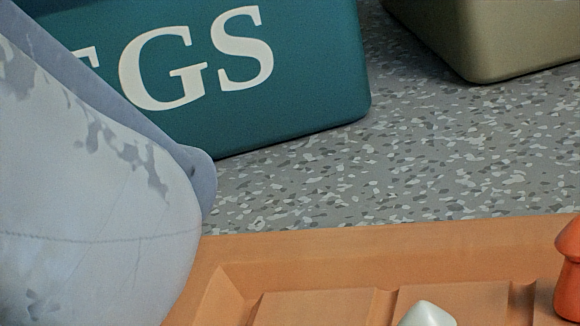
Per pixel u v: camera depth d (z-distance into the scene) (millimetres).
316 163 442
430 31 492
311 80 451
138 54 433
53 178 66
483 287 330
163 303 75
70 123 67
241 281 357
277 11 440
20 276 67
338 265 353
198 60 439
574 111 443
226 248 366
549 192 402
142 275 72
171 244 74
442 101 466
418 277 347
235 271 359
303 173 438
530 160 420
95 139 68
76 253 68
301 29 444
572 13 465
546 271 340
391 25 531
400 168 430
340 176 432
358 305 332
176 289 76
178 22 433
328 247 358
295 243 362
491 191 408
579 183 403
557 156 419
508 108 453
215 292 351
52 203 67
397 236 357
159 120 443
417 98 471
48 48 66
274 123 453
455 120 452
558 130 434
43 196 66
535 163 418
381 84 486
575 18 466
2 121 63
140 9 428
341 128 461
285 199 425
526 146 428
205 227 418
